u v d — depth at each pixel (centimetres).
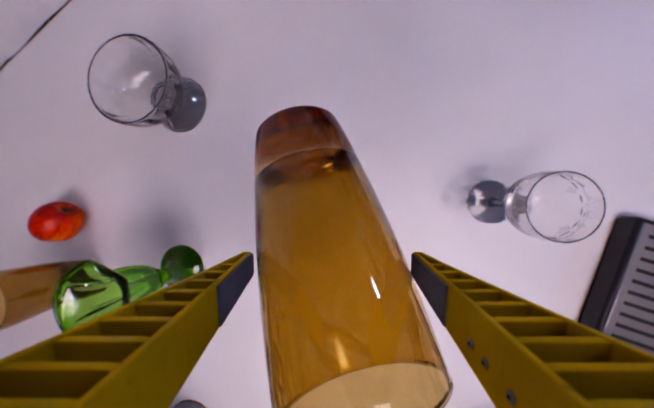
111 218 50.8
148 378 5.7
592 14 40.1
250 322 47.5
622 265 36.7
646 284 36.0
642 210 39.5
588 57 40.2
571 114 40.6
